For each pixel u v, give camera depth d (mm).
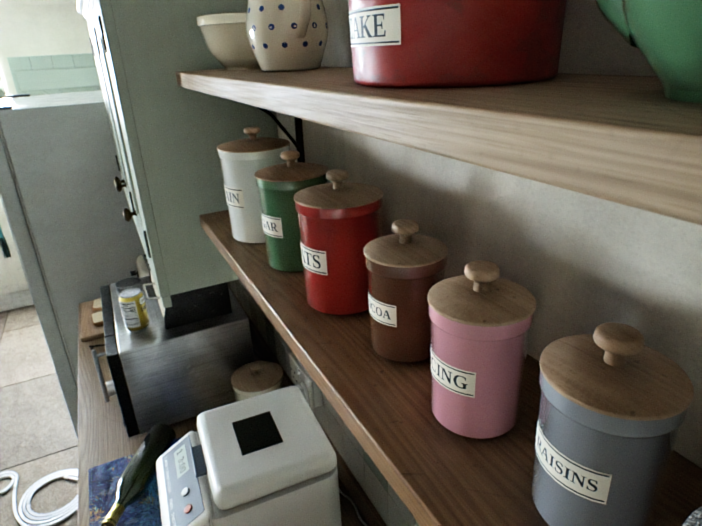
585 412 307
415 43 348
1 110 1946
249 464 921
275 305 703
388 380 535
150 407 1420
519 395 447
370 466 1083
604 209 443
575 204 470
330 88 401
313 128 1004
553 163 206
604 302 463
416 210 720
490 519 373
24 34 3719
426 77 354
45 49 3805
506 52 344
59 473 2520
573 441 322
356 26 385
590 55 424
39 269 2188
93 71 3665
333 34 840
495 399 429
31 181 2066
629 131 174
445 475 414
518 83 365
